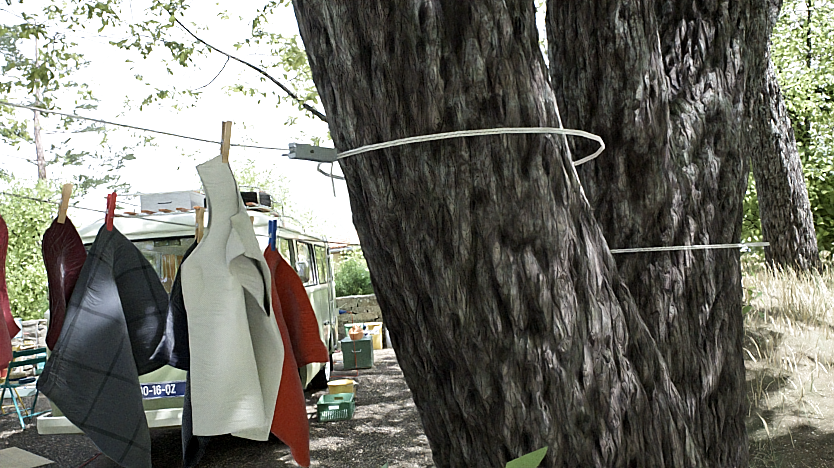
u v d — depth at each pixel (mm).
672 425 1239
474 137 1143
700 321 1786
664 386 1276
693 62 2004
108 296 1160
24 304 14001
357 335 9470
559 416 1155
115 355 1140
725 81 1984
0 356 1011
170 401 4782
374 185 1206
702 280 1807
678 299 1770
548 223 1150
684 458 1271
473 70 1130
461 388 1220
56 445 6122
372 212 1239
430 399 1329
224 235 1033
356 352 9428
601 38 1753
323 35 1216
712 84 1971
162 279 6058
